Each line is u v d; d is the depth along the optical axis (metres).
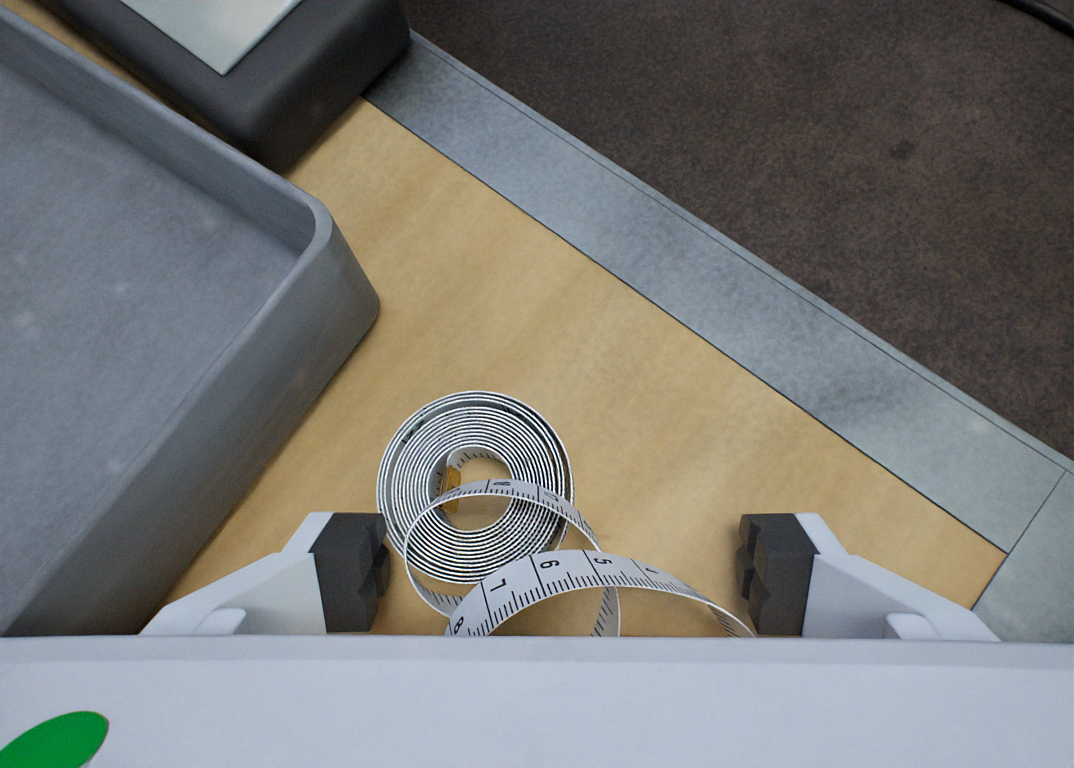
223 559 0.146
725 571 0.137
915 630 0.091
